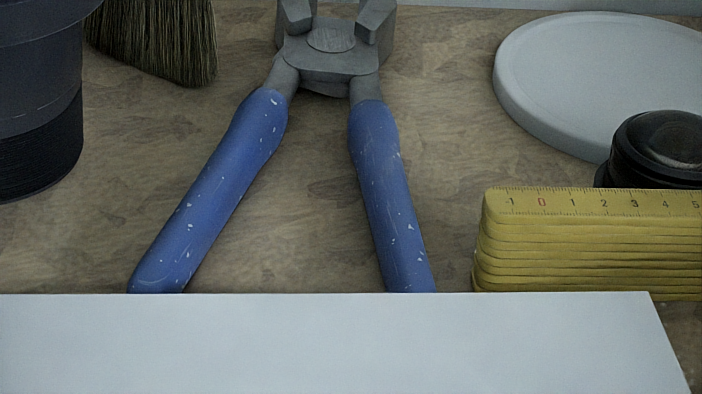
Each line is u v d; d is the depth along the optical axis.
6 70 0.441
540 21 0.587
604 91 0.547
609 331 0.400
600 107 0.537
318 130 0.522
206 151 0.505
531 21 0.587
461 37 0.589
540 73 0.555
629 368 0.387
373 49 0.540
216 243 0.461
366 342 0.388
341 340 0.388
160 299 0.397
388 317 0.398
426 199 0.491
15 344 0.376
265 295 0.402
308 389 0.371
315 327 0.392
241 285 0.444
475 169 0.508
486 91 0.554
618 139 0.474
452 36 0.589
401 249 0.434
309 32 0.547
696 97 0.549
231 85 0.543
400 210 0.450
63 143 0.476
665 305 0.452
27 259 0.447
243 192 0.472
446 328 0.396
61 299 0.393
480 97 0.550
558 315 0.404
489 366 0.384
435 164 0.509
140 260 0.423
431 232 0.475
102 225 0.464
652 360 0.391
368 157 0.476
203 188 0.451
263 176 0.495
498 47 0.585
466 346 0.390
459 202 0.491
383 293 0.406
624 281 0.448
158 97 0.532
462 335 0.394
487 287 0.446
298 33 0.545
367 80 0.523
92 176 0.487
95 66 0.548
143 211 0.472
